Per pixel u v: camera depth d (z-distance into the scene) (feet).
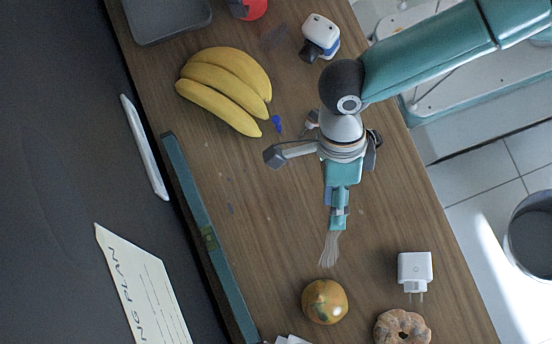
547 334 7.420
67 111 2.949
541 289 7.502
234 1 4.442
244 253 4.804
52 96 2.800
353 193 4.821
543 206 7.396
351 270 4.737
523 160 7.742
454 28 3.250
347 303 4.618
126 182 3.581
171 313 3.324
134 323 2.639
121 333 2.443
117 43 5.282
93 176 2.953
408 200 4.788
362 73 3.445
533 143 7.765
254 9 4.882
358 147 3.679
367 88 3.402
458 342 4.612
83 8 4.372
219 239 4.831
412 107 7.116
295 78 4.981
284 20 5.057
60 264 2.112
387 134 4.871
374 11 7.602
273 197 4.853
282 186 4.861
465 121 7.332
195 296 4.235
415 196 4.789
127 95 4.762
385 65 3.354
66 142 2.739
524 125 7.276
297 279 4.751
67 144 2.742
